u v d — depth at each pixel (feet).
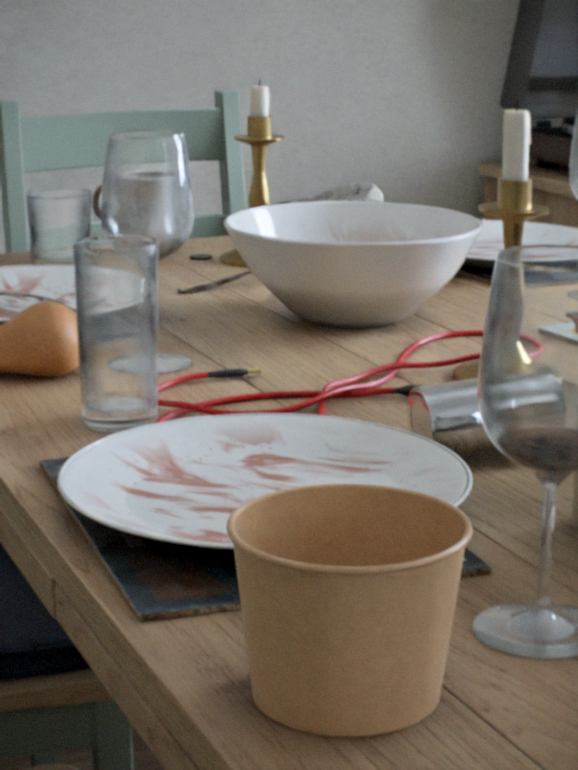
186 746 2.458
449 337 4.891
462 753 2.299
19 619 4.892
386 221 5.445
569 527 3.245
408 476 3.411
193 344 4.795
